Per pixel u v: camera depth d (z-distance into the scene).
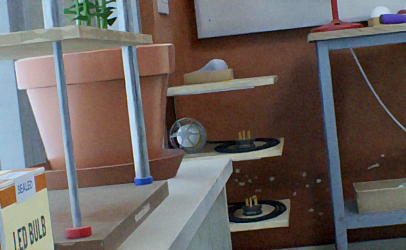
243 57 3.063
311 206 3.071
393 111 3.030
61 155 1.023
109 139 1.006
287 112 3.060
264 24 3.007
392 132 3.034
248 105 3.071
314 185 3.066
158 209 0.825
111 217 0.706
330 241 3.072
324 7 2.987
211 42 3.070
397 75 3.022
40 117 1.030
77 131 1.005
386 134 3.036
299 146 3.063
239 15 3.013
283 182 3.075
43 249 0.486
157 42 2.539
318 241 3.075
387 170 3.042
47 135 1.030
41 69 0.995
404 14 2.729
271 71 3.058
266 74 3.060
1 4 1.372
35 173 0.486
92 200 0.817
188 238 0.746
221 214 1.197
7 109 1.380
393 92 3.026
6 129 1.382
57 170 0.998
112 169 0.989
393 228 3.051
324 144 3.056
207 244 1.200
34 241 0.473
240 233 3.097
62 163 1.026
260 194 3.084
